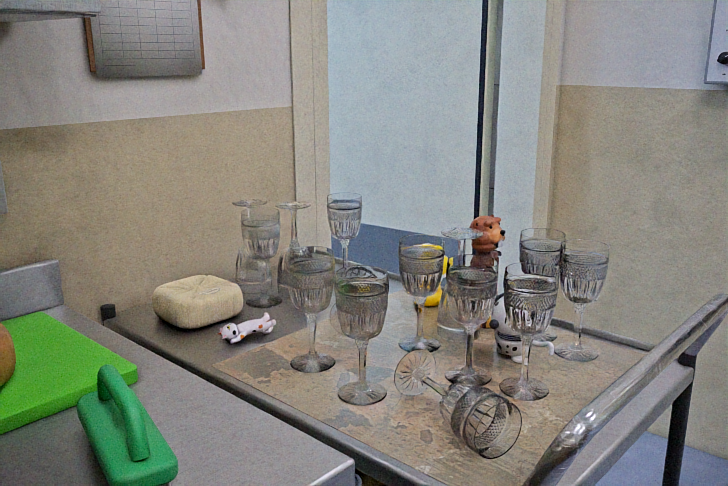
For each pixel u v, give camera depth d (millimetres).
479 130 2506
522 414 884
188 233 1349
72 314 1117
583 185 2409
